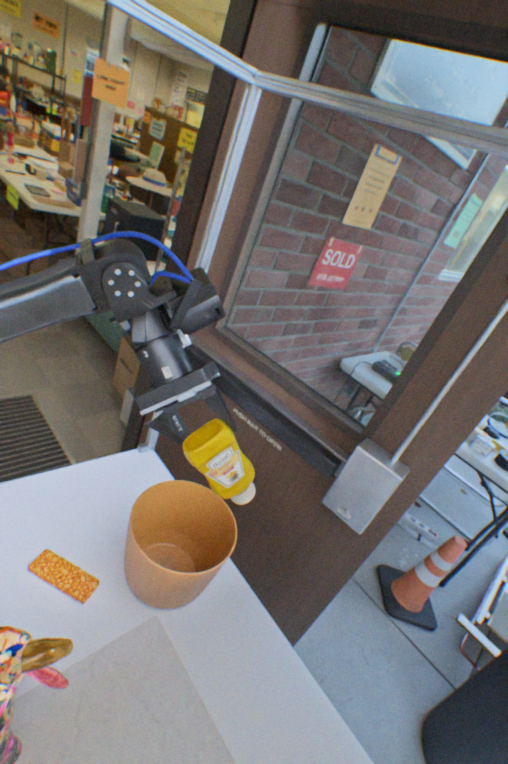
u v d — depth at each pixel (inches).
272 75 23.11
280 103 33.98
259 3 33.27
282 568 45.64
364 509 34.49
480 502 112.94
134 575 25.56
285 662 27.71
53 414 83.80
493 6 24.22
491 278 27.22
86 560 28.80
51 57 292.71
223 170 27.03
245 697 25.12
